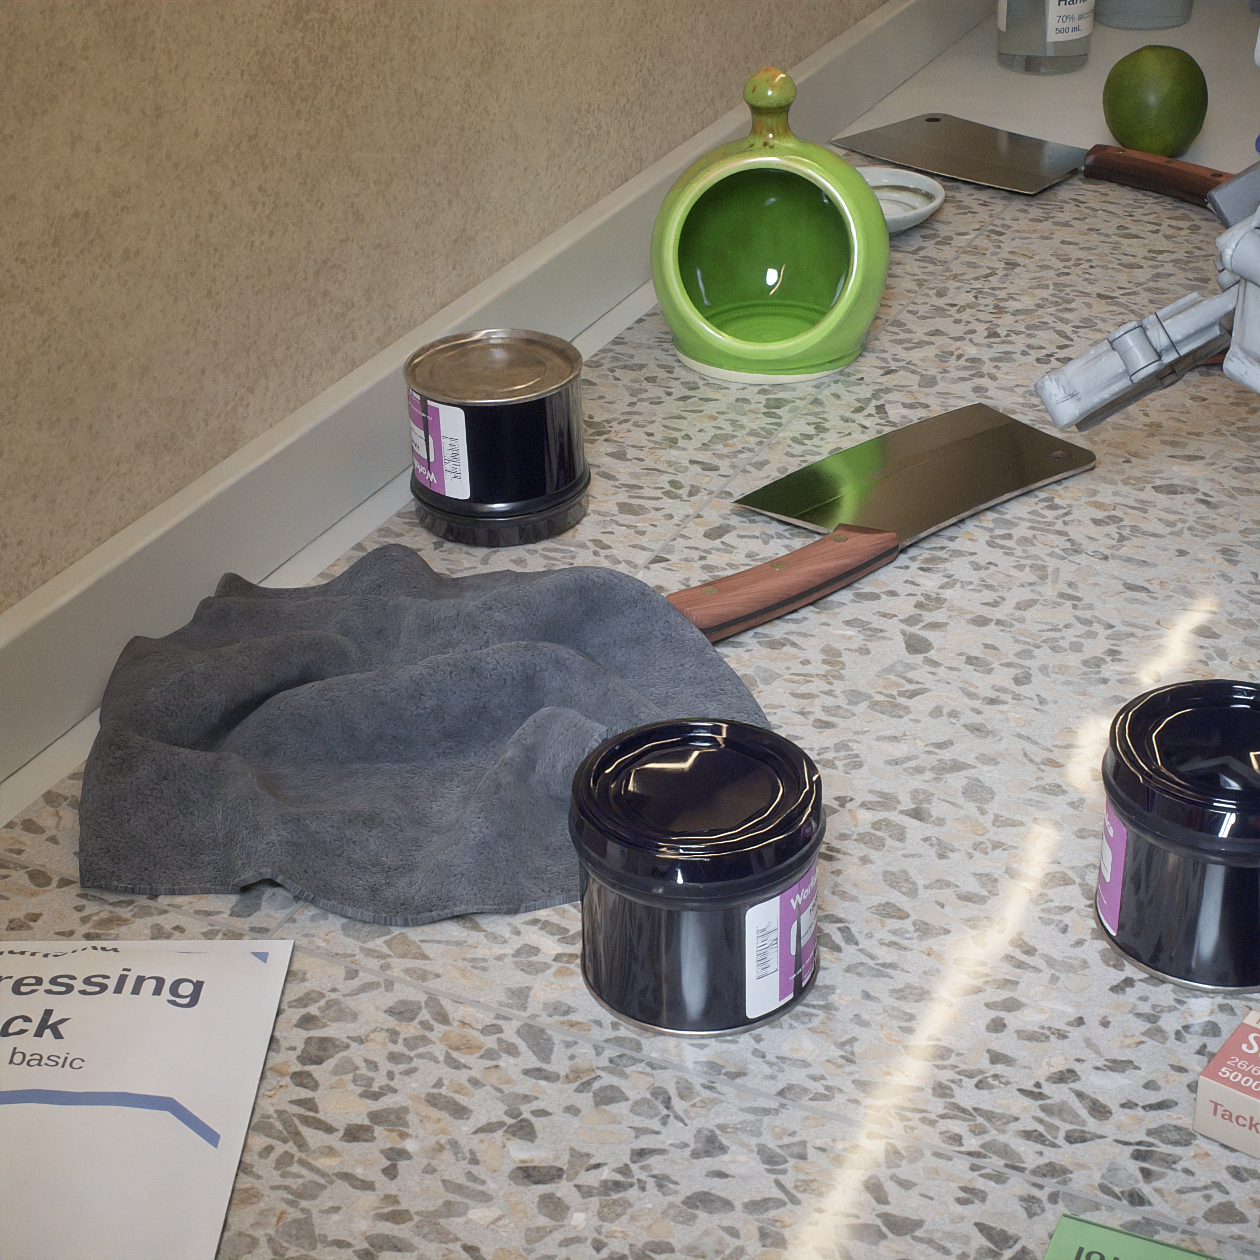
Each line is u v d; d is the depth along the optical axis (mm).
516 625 940
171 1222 700
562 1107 753
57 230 919
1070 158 1526
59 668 947
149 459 1006
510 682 919
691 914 754
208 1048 761
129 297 970
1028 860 863
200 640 1003
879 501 1104
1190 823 763
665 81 1394
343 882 850
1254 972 789
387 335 1164
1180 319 956
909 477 1129
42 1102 726
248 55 1010
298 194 1067
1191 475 1138
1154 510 1107
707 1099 754
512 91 1227
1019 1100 749
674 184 1247
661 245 1232
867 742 937
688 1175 724
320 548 1100
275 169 1046
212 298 1023
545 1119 748
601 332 1320
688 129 1438
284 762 928
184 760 888
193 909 852
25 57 882
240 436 1065
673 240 1227
